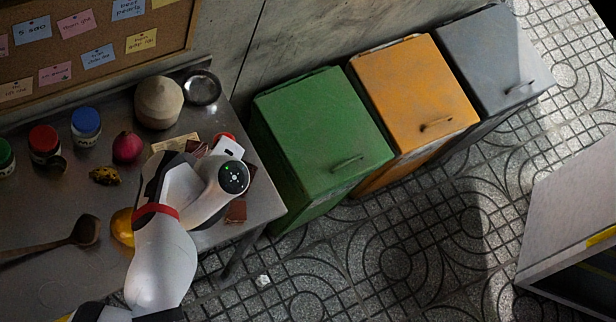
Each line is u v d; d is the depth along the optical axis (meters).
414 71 2.594
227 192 1.548
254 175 2.064
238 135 2.104
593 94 3.516
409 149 2.480
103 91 2.004
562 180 2.980
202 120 2.093
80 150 1.976
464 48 2.683
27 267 1.839
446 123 2.551
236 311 2.739
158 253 1.309
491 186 3.199
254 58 2.305
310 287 2.841
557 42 3.574
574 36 3.614
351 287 2.882
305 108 2.436
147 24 1.782
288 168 2.375
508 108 2.668
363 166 2.414
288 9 2.117
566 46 3.579
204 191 1.563
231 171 1.553
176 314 1.286
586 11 3.691
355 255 2.933
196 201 1.557
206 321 2.700
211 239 1.979
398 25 2.676
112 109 2.039
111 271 1.885
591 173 2.770
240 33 2.102
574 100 3.475
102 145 1.996
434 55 2.640
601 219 2.573
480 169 3.215
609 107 3.512
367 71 2.546
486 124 2.834
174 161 1.542
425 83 2.588
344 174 2.387
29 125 1.933
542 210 3.050
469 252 3.061
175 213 1.427
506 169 3.248
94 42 1.736
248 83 2.462
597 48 3.624
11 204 1.883
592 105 3.491
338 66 2.525
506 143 3.296
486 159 3.241
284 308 2.787
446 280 2.991
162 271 1.276
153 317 1.262
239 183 1.560
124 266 1.898
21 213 1.881
